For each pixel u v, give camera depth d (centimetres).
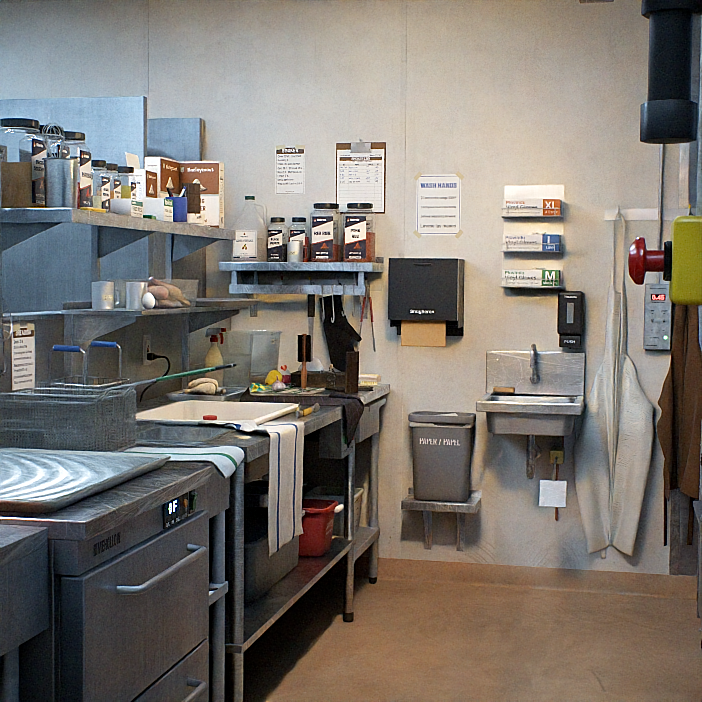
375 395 512.2
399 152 539.6
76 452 298.2
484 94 529.8
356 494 525.2
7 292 506.8
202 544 289.4
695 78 510.2
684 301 97.1
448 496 527.4
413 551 548.8
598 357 525.6
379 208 542.4
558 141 524.0
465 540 543.2
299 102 548.3
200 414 442.5
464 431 523.4
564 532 533.3
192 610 283.6
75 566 226.0
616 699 395.8
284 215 552.9
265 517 439.3
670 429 509.0
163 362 480.0
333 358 546.3
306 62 546.5
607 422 525.6
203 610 291.1
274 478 359.5
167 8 559.4
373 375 536.9
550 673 421.5
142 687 254.7
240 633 341.0
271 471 356.7
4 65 579.0
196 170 481.5
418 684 408.8
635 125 516.6
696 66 509.8
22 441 308.5
